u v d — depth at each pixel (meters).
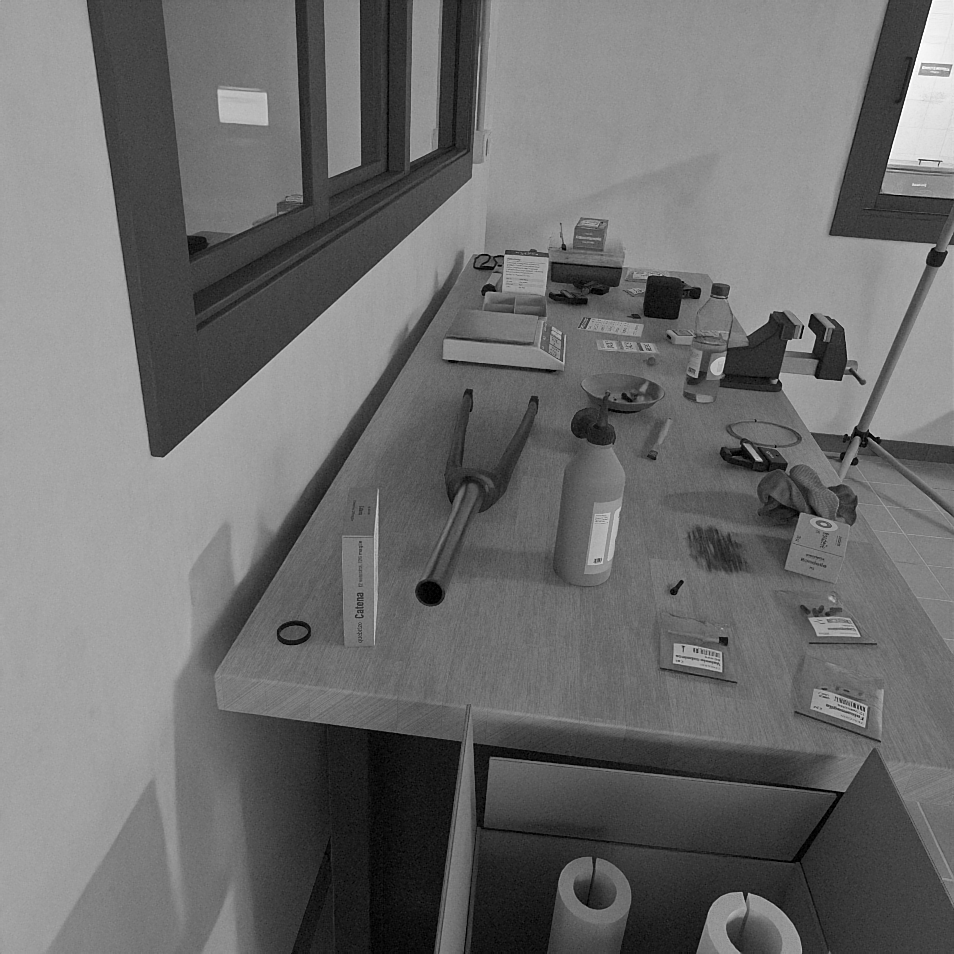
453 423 1.305
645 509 1.082
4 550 0.492
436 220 1.995
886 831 0.624
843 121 2.927
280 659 0.767
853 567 0.981
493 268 2.328
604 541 0.881
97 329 0.567
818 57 2.847
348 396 1.299
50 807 0.572
